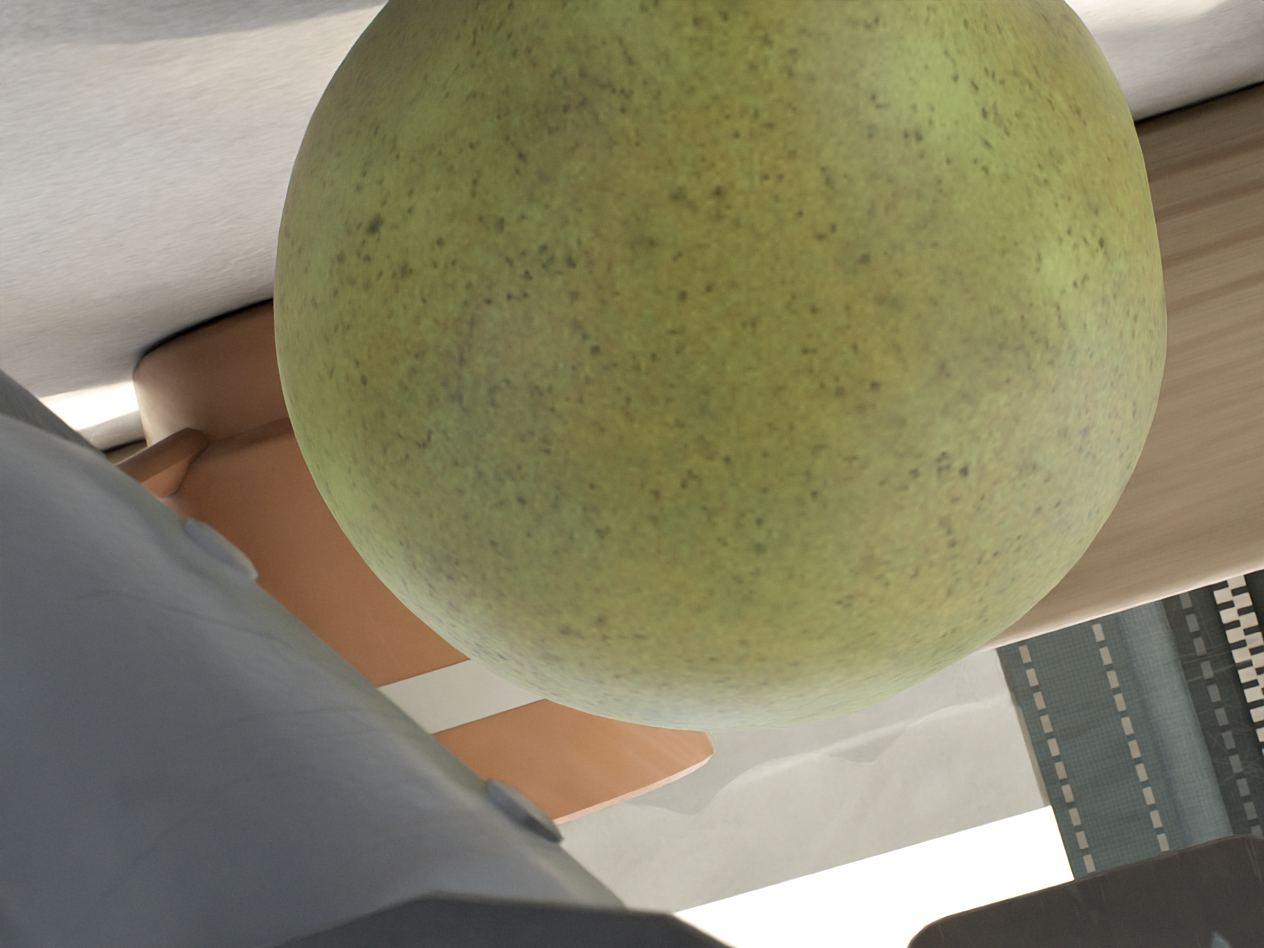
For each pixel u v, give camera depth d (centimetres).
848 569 17.9
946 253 17.4
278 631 5.7
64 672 5.2
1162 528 49.4
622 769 38.0
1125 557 49.5
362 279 18.4
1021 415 18.0
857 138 17.0
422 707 37.1
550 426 17.8
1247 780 57.3
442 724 37.1
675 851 377.7
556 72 17.1
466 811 5.3
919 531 17.9
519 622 18.6
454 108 17.8
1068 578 49.6
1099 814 57.8
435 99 18.0
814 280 17.1
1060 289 17.9
